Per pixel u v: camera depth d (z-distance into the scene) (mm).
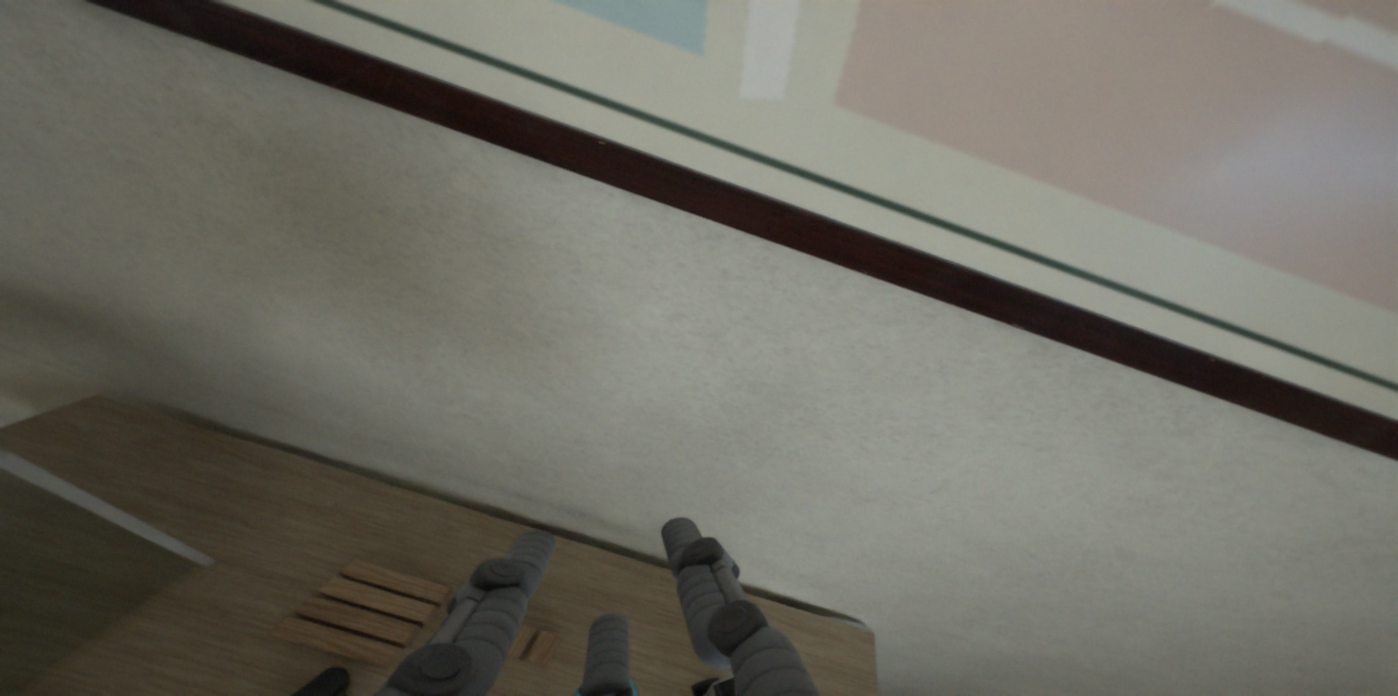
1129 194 155
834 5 134
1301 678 432
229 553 422
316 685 339
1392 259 153
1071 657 520
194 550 384
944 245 182
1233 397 199
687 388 298
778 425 307
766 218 182
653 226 212
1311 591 321
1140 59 129
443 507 525
